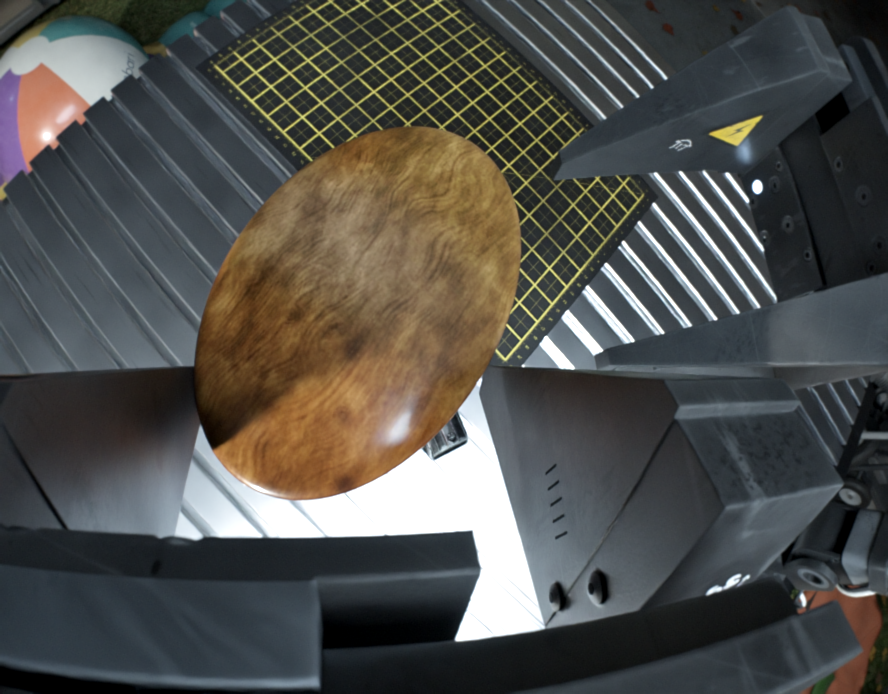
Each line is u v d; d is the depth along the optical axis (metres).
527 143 0.513
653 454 0.067
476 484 0.453
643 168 0.167
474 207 0.145
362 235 0.135
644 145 0.150
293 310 0.128
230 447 0.122
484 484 0.455
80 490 0.064
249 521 0.402
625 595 0.073
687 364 0.136
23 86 0.624
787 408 0.067
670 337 0.139
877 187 0.117
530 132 0.516
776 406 0.066
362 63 0.480
